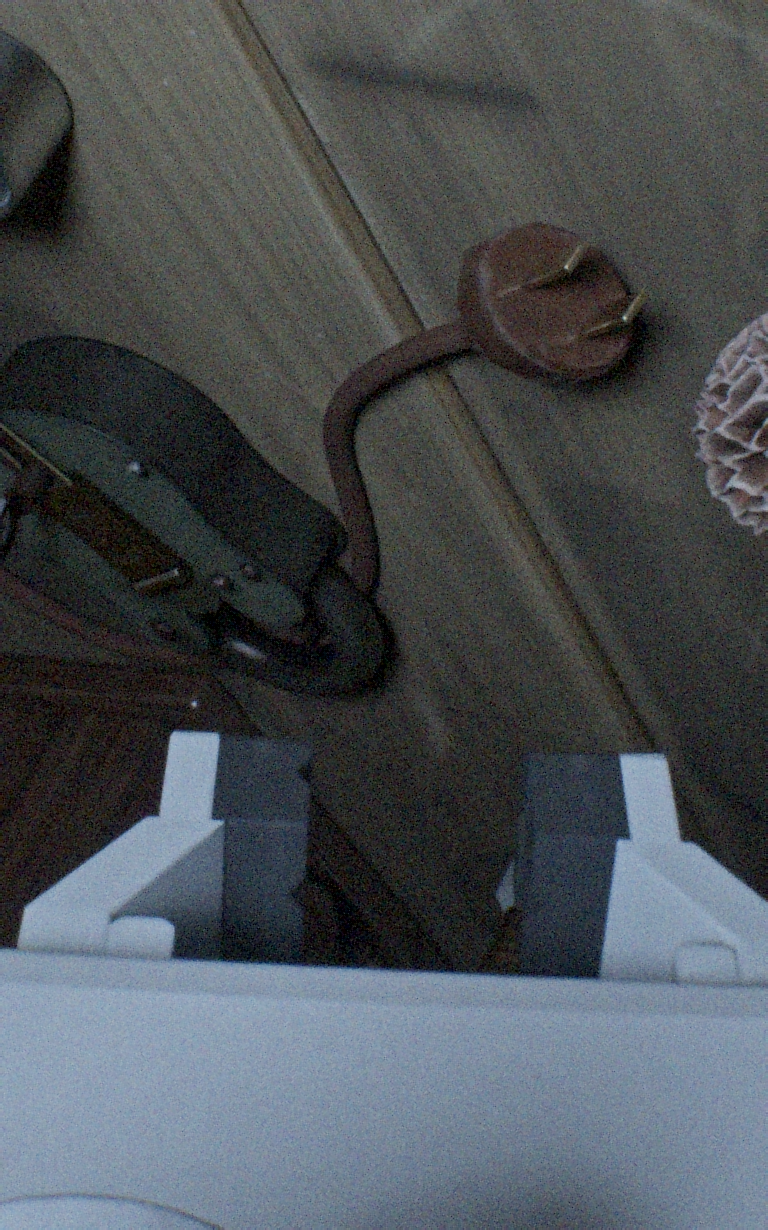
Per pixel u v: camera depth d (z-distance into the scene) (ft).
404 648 1.780
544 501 1.550
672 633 1.602
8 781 2.007
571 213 1.323
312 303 1.498
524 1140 0.606
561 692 1.728
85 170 1.496
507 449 1.526
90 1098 0.613
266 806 0.779
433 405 1.525
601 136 1.266
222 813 0.775
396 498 1.627
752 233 1.272
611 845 0.772
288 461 1.652
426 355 1.439
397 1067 0.628
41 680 2.038
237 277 1.512
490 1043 0.638
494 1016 0.647
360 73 1.312
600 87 1.238
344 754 1.956
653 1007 0.654
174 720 1.954
